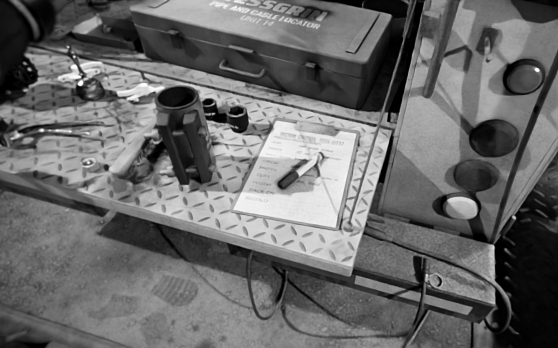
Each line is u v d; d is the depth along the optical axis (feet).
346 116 3.265
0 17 0.974
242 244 2.383
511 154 2.895
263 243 2.306
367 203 2.596
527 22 2.195
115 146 2.742
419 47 2.471
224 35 3.169
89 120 2.911
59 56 3.487
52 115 2.910
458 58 2.456
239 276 5.045
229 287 4.922
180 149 2.356
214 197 2.501
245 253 3.615
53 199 3.835
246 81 3.457
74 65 3.217
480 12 2.221
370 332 4.691
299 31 3.259
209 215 2.395
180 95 2.358
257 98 3.361
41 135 2.747
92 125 2.875
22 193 3.916
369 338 4.638
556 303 5.208
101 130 2.846
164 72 3.470
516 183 3.089
